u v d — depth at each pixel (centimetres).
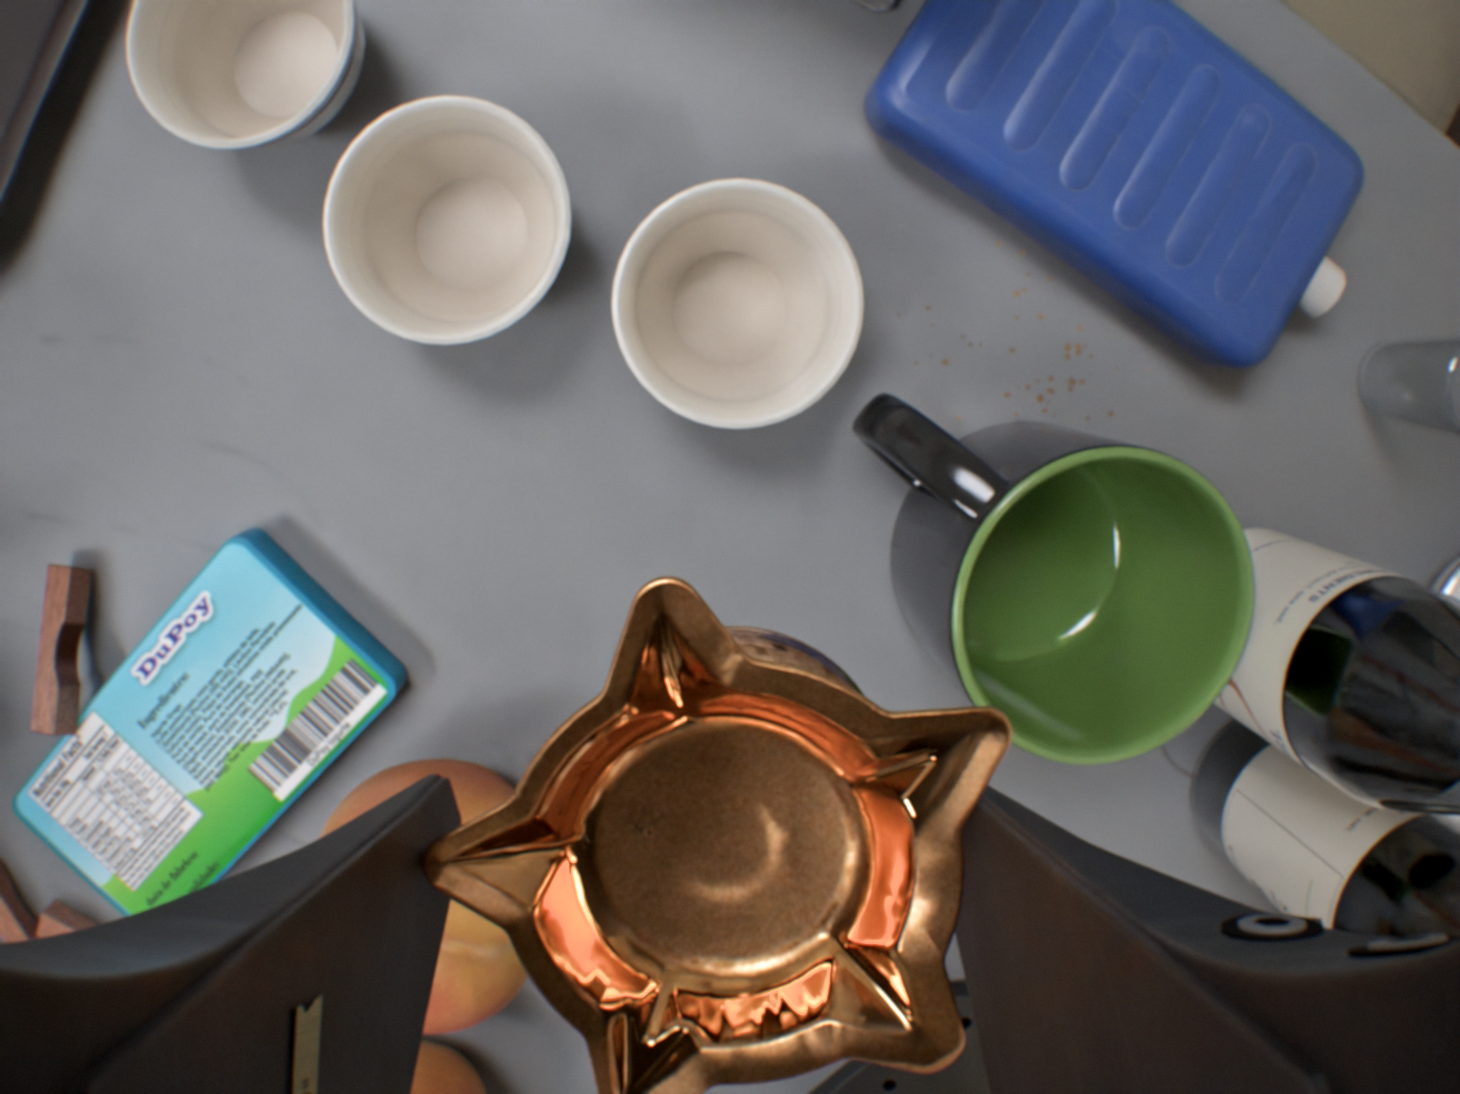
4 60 32.9
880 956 13.1
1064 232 33.7
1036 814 12.0
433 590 37.4
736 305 35.8
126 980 6.1
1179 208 33.5
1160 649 33.6
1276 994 6.3
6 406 35.2
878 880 13.5
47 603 34.9
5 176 32.1
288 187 34.8
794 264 34.9
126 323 35.1
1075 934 9.6
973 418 37.7
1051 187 33.1
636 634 12.5
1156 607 35.0
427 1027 32.0
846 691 12.5
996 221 36.6
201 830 36.3
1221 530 29.9
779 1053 12.8
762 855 14.0
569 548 37.4
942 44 32.2
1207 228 33.6
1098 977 9.0
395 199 33.6
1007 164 32.9
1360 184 33.9
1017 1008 11.2
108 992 5.9
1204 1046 7.0
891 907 13.1
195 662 35.4
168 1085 6.4
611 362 36.5
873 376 37.2
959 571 29.1
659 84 35.2
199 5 31.2
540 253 34.2
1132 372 37.8
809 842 13.9
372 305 30.8
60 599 34.8
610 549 37.6
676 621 12.6
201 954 7.3
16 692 36.9
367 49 34.3
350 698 35.9
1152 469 30.2
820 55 35.4
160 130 34.1
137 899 36.6
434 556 37.2
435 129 31.8
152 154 34.3
